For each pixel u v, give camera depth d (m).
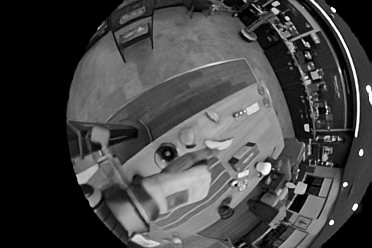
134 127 0.773
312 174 2.818
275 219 1.279
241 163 0.555
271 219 1.255
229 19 1.912
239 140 0.650
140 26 0.537
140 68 0.956
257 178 0.744
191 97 1.392
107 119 0.681
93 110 0.474
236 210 1.730
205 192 0.150
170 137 0.439
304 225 1.047
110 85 0.675
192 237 1.070
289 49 1.781
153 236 0.209
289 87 2.523
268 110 0.835
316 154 2.886
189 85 1.377
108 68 0.577
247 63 2.049
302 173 3.274
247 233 1.952
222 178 0.571
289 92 2.614
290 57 1.931
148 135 0.922
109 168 0.088
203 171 0.150
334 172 1.889
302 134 2.895
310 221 1.023
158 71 1.120
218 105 0.582
